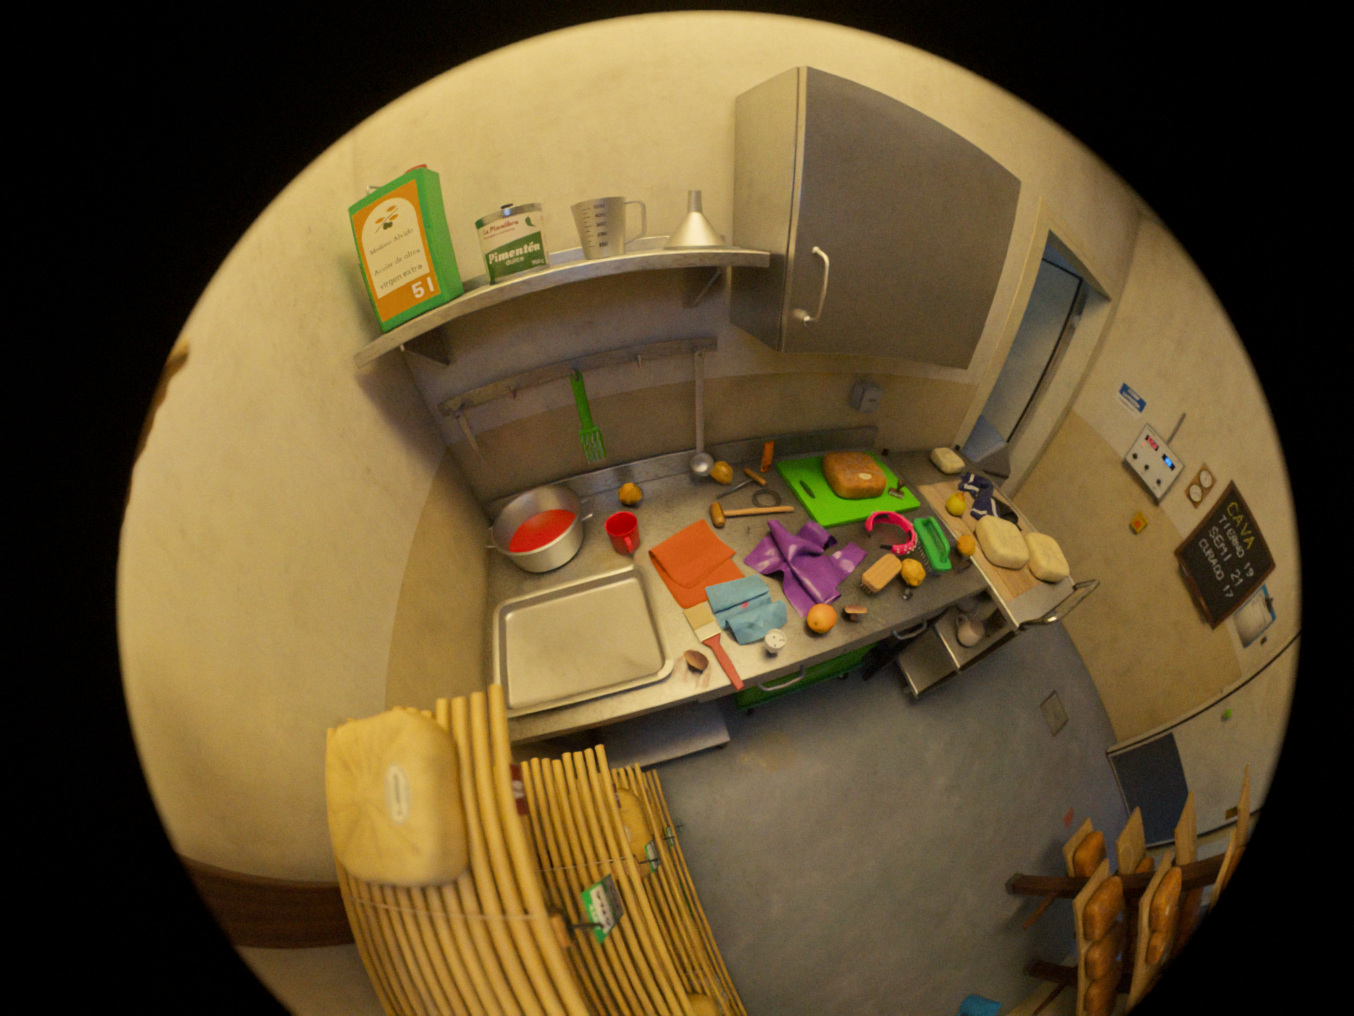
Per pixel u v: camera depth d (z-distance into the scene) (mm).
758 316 567
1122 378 757
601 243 373
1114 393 865
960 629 1128
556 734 649
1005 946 734
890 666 1647
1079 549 1510
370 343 312
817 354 828
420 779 157
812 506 948
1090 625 1503
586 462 927
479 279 413
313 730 209
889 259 395
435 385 565
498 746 221
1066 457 1414
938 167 190
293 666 203
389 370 421
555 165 260
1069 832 1007
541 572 848
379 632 386
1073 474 1403
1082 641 1583
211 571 91
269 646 171
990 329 782
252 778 96
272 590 185
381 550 422
